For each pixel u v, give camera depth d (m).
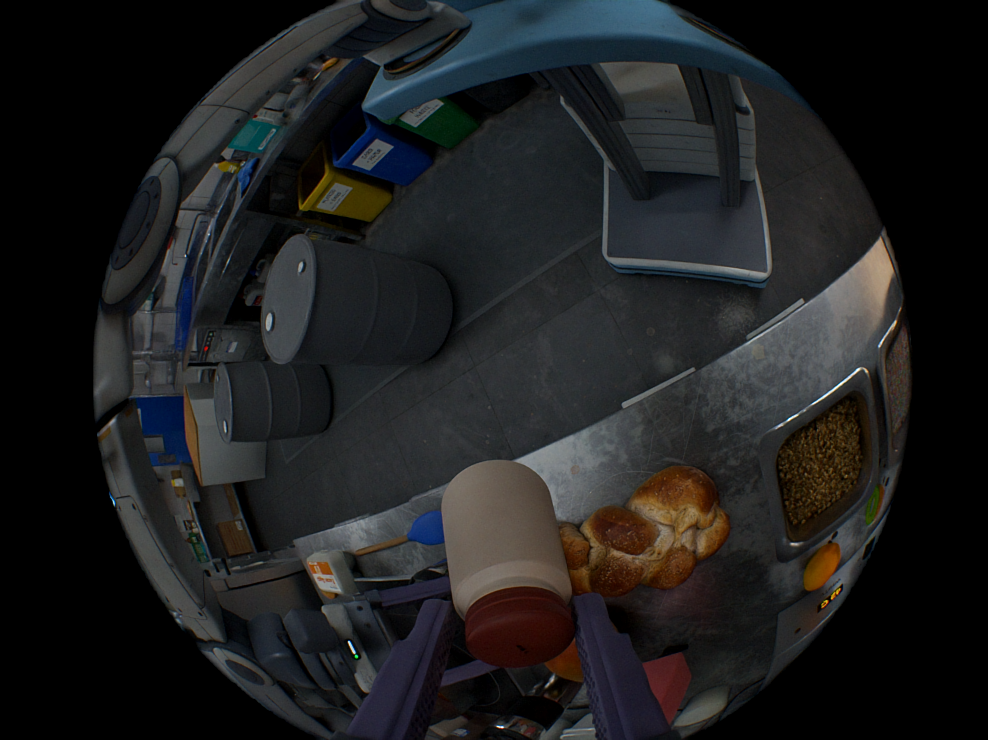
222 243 1.339
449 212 1.686
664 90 0.584
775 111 0.787
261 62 0.096
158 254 0.099
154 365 2.978
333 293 1.115
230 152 1.285
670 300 1.202
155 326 2.015
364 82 1.412
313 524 2.425
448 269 1.687
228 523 2.896
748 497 0.335
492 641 0.099
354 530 0.685
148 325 1.913
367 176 1.758
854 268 0.239
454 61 0.247
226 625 0.132
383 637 0.202
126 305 0.082
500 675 0.434
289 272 1.139
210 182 1.372
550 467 0.465
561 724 0.417
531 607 0.103
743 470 0.341
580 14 0.175
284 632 0.130
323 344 1.171
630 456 0.413
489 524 0.147
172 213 0.097
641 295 1.256
